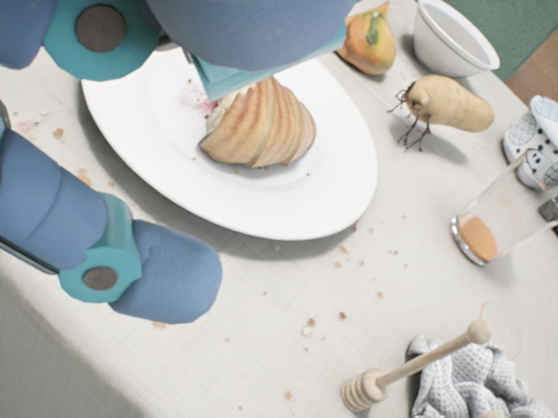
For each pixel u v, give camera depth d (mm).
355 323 322
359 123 429
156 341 245
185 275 81
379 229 392
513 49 1188
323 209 344
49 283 233
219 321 272
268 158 328
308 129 351
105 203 74
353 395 273
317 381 281
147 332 246
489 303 413
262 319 287
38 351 253
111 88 308
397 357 323
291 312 301
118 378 227
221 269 89
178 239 84
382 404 294
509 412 330
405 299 360
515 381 329
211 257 87
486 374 320
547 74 4456
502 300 426
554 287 493
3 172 57
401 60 621
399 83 574
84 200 68
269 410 255
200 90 367
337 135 412
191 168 310
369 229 385
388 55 518
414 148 499
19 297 235
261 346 276
